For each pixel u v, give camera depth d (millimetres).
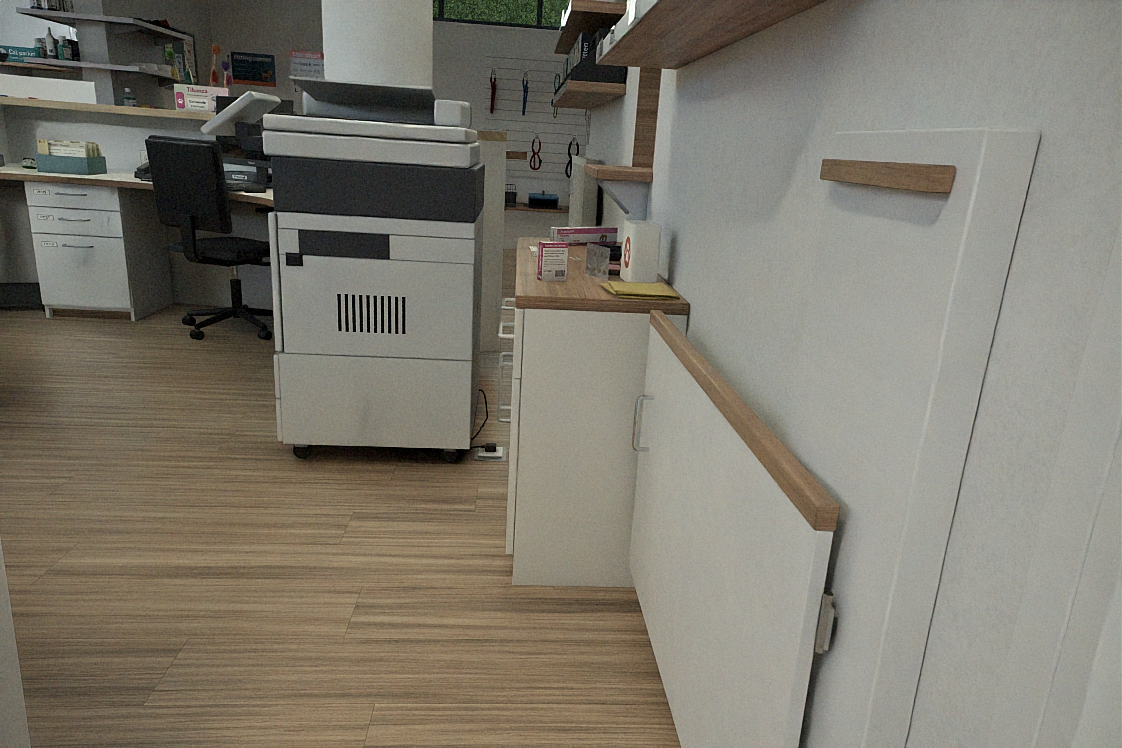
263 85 7930
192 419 2895
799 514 851
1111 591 519
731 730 1064
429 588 1909
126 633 1688
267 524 2170
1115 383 518
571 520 1902
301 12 7765
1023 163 612
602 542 1924
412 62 2856
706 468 1227
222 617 1756
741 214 1394
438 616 1801
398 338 2460
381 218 2352
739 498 1058
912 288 701
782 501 901
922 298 683
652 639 1590
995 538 644
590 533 1915
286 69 7904
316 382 2486
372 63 2793
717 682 1134
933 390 663
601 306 1749
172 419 2884
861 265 804
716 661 1142
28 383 3173
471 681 1595
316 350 2456
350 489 2407
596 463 1862
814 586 824
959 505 695
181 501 2273
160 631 1699
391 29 2779
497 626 1777
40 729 1423
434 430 2557
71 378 3261
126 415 2897
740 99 1433
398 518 2244
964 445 680
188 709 1482
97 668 1580
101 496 2278
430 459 2664
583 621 1815
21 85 4505
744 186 1383
